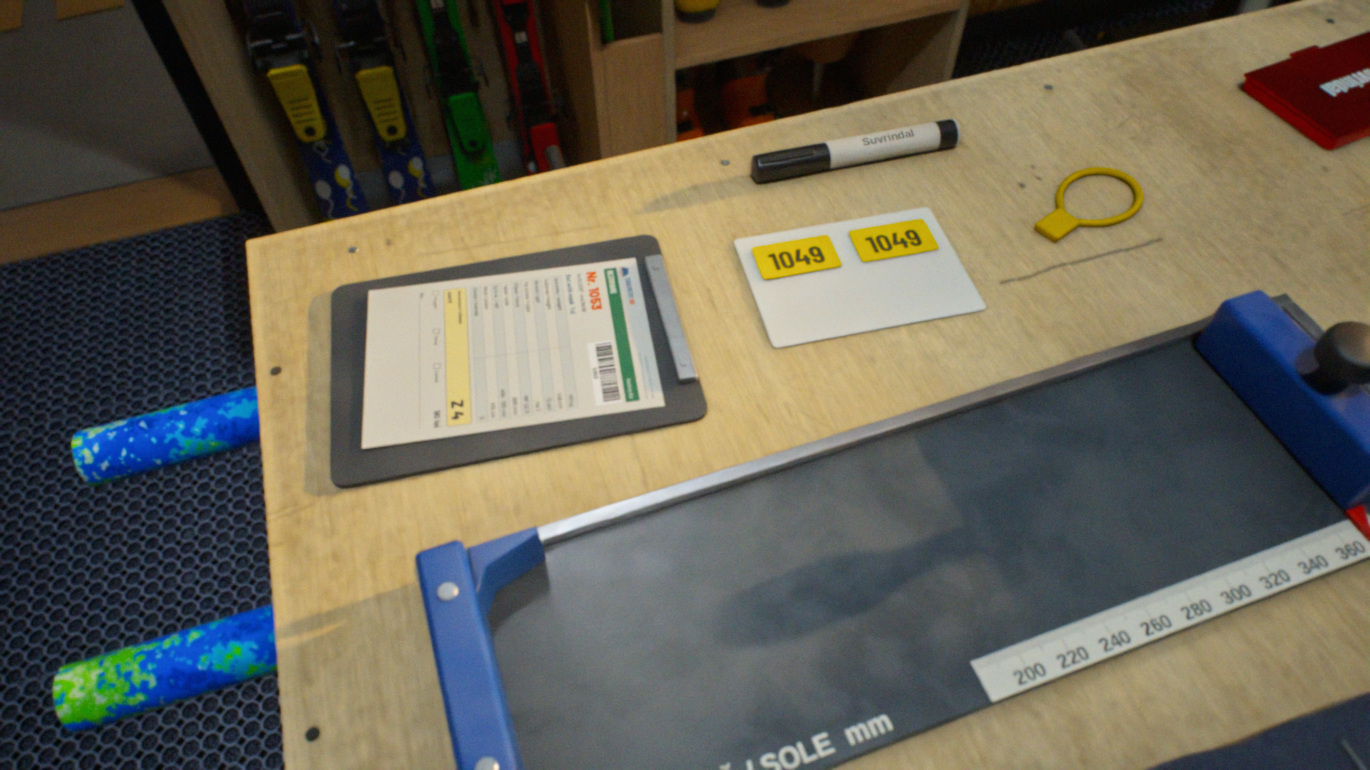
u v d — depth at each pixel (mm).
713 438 452
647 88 1487
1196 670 378
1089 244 528
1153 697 372
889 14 1531
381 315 498
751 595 393
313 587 407
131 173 2022
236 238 1900
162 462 488
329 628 396
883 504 419
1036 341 485
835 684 369
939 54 1665
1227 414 445
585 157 1731
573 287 510
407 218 551
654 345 484
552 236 539
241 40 1531
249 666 413
